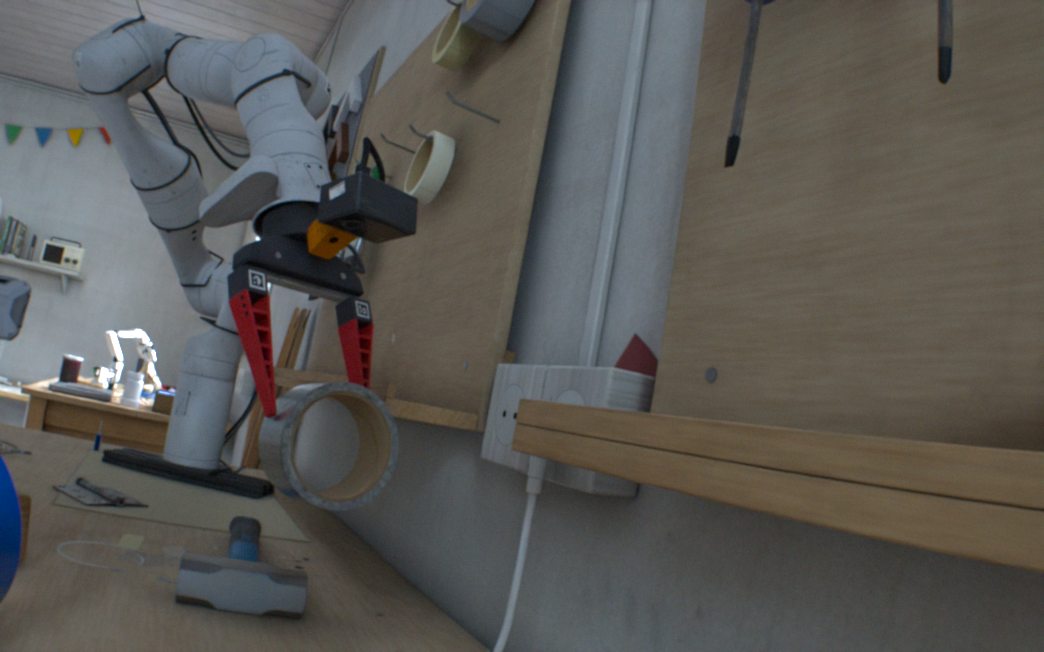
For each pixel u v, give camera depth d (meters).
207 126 0.853
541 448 0.357
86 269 3.817
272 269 0.552
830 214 0.334
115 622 0.443
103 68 0.753
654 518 0.448
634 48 0.582
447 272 0.794
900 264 0.292
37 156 3.682
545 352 0.623
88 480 0.876
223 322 1.066
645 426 0.288
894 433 0.278
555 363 0.603
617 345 0.529
